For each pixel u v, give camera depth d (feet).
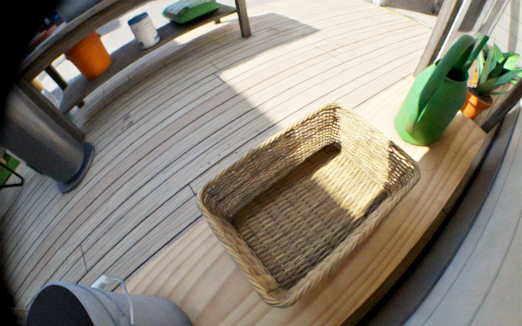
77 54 1.972
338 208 1.454
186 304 1.193
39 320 0.478
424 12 5.182
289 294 1.024
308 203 1.467
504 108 1.501
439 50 1.831
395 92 2.023
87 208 2.152
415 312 1.267
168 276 1.264
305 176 1.561
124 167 2.414
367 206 1.468
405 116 1.570
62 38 1.428
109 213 2.127
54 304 0.568
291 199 1.479
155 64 3.557
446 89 1.204
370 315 1.739
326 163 1.598
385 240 1.378
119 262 1.882
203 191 1.078
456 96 1.229
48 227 2.006
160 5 6.255
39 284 1.628
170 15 2.893
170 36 2.879
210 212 1.116
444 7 1.317
